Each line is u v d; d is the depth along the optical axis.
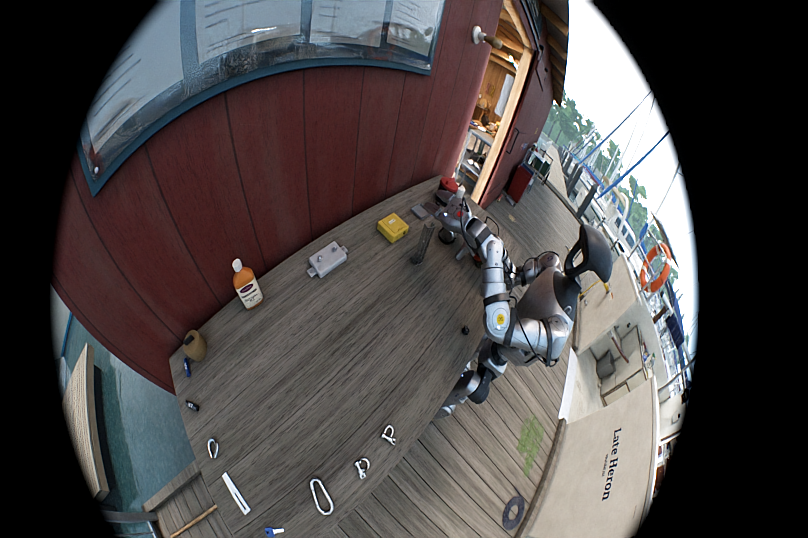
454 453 1.173
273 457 0.372
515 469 1.101
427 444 1.196
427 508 0.980
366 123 0.548
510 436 1.237
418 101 0.615
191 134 0.221
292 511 0.319
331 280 0.621
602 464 0.517
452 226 0.499
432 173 1.046
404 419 0.463
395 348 0.548
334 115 0.456
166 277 0.324
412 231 0.779
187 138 0.218
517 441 1.215
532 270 0.566
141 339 0.299
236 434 0.374
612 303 1.238
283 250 0.632
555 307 0.391
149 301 0.296
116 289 0.188
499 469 1.110
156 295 0.312
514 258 0.829
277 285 0.586
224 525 0.676
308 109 0.394
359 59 0.359
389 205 0.839
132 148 0.112
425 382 0.513
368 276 0.647
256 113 0.309
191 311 0.440
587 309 1.822
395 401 0.482
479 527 0.890
